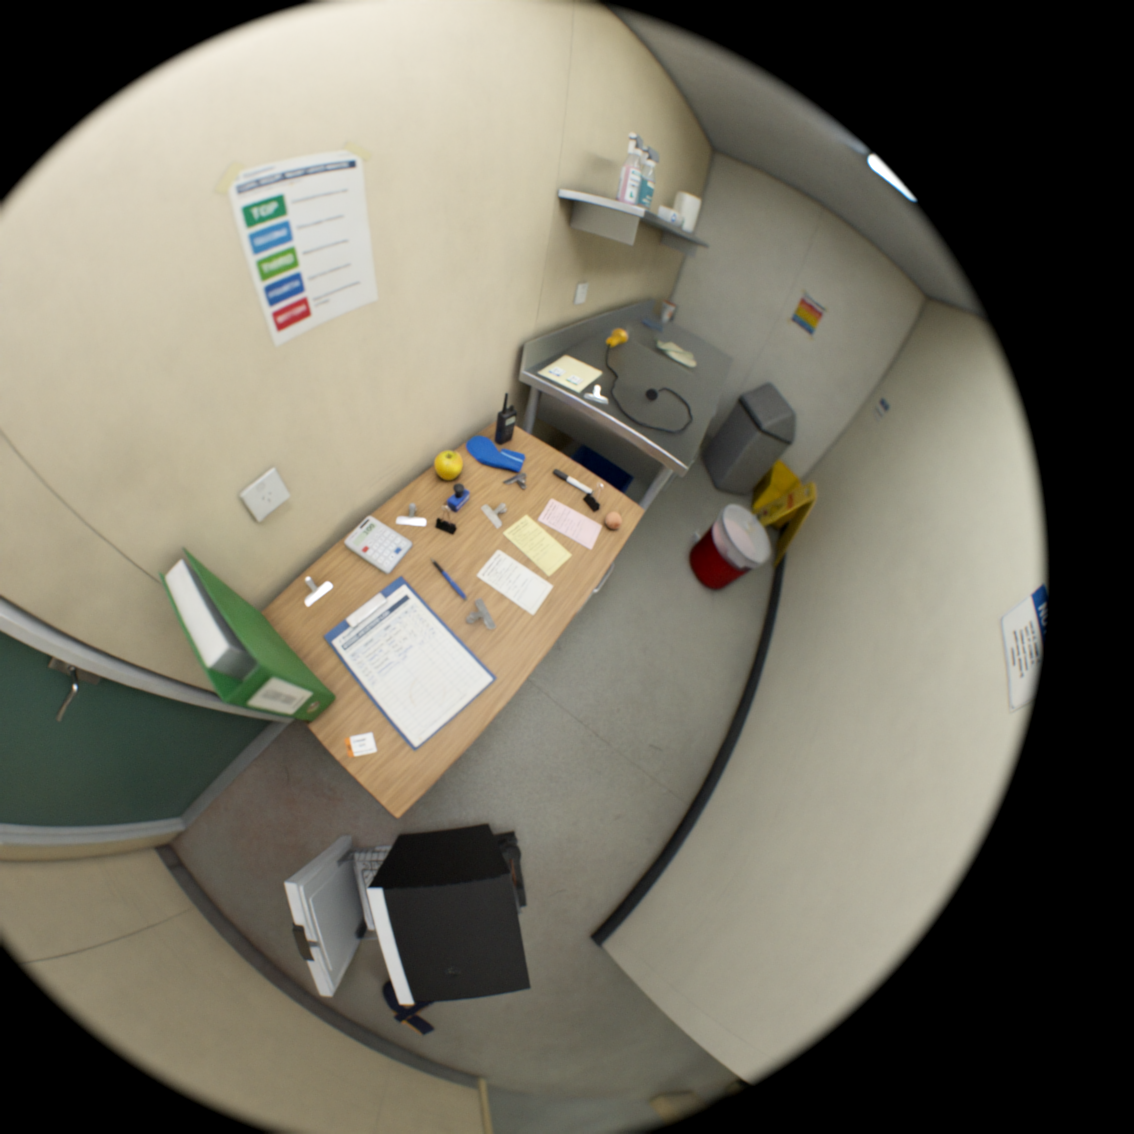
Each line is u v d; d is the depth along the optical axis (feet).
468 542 2.750
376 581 2.576
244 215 0.662
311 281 1.171
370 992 2.181
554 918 2.944
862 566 2.621
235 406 1.364
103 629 1.265
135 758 2.053
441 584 2.576
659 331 4.266
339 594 2.519
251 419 1.494
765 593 5.277
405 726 2.085
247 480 1.724
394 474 2.872
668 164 1.639
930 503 1.206
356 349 1.710
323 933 1.801
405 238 1.305
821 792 1.611
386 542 2.670
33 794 0.803
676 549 5.675
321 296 1.279
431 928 1.760
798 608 4.052
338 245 1.100
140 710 1.947
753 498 6.450
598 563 2.690
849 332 2.432
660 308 5.467
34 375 0.382
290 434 1.775
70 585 0.970
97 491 0.939
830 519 3.959
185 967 1.101
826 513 4.173
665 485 3.149
